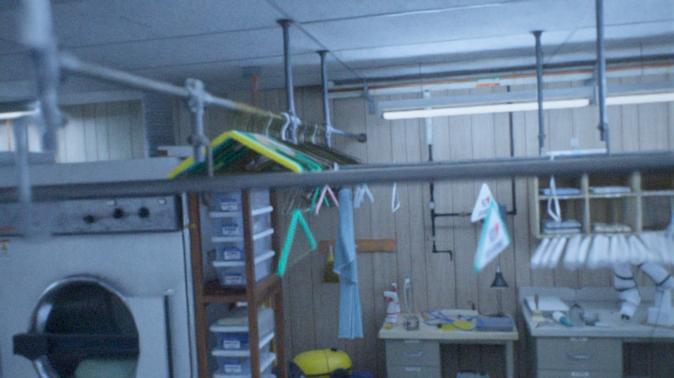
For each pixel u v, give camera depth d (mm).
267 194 4343
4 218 2736
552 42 3103
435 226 4108
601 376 3313
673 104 3766
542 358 3374
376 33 2688
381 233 4188
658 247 1304
